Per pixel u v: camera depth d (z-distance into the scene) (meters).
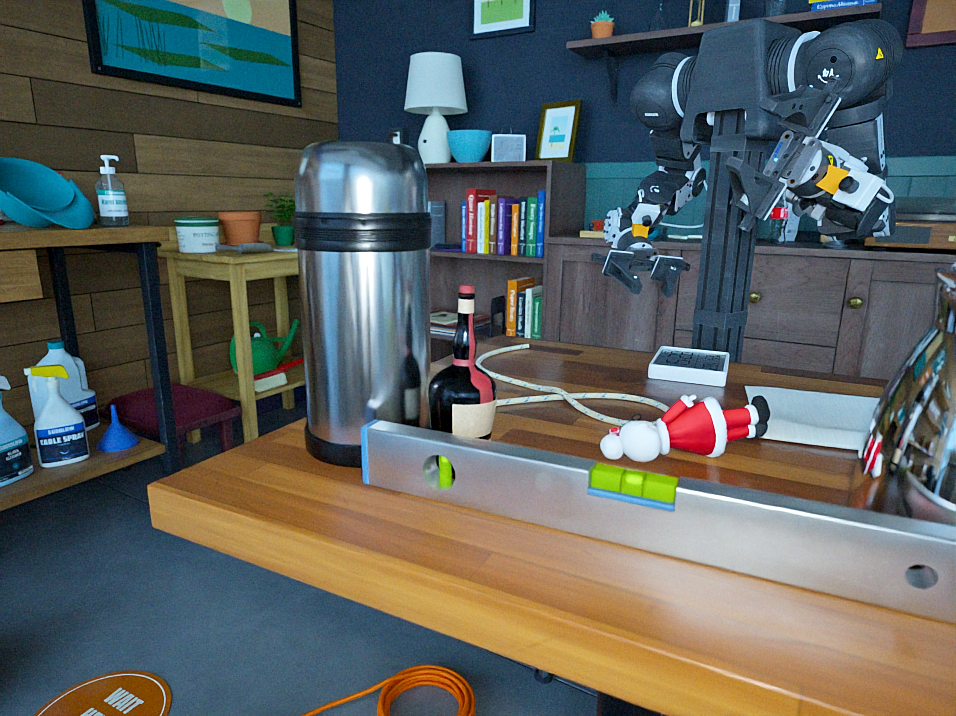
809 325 1.816
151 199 2.325
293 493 0.514
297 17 2.778
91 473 1.716
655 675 0.343
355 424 0.554
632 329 2.103
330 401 0.554
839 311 1.769
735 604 0.378
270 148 2.752
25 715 1.214
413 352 0.561
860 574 0.377
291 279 2.960
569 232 2.411
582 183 2.453
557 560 0.422
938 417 0.387
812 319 1.809
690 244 1.929
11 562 1.717
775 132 0.918
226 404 2.236
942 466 0.383
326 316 0.535
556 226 2.300
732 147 0.972
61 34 1.997
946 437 0.382
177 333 2.447
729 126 0.973
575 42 2.198
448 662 1.365
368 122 2.979
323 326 0.539
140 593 1.589
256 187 2.717
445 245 2.608
